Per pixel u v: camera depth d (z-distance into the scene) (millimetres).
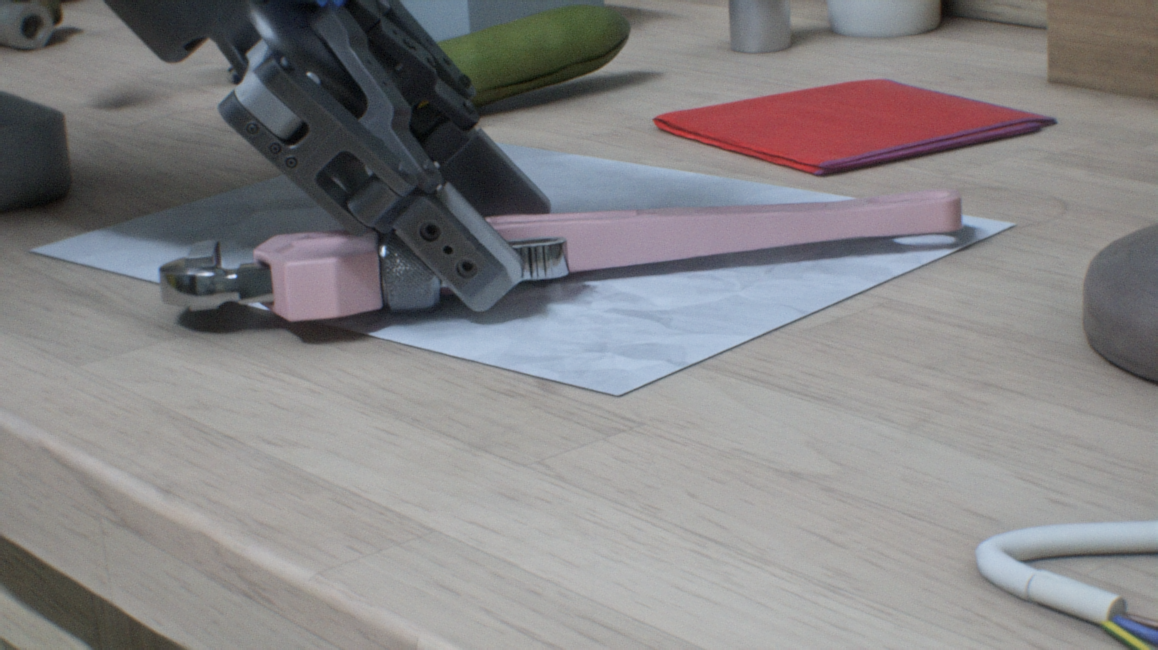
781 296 729
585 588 525
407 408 651
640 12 1248
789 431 614
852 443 603
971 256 762
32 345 730
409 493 588
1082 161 876
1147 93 976
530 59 1017
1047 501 556
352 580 537
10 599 780
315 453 620
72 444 638
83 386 687
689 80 1064
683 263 771
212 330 734
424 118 773
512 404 649
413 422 639
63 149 912
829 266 758
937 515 552
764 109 975
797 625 499
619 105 1021
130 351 718
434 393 662
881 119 944
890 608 504
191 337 728
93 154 996
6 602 784
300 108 666
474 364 685
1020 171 867
